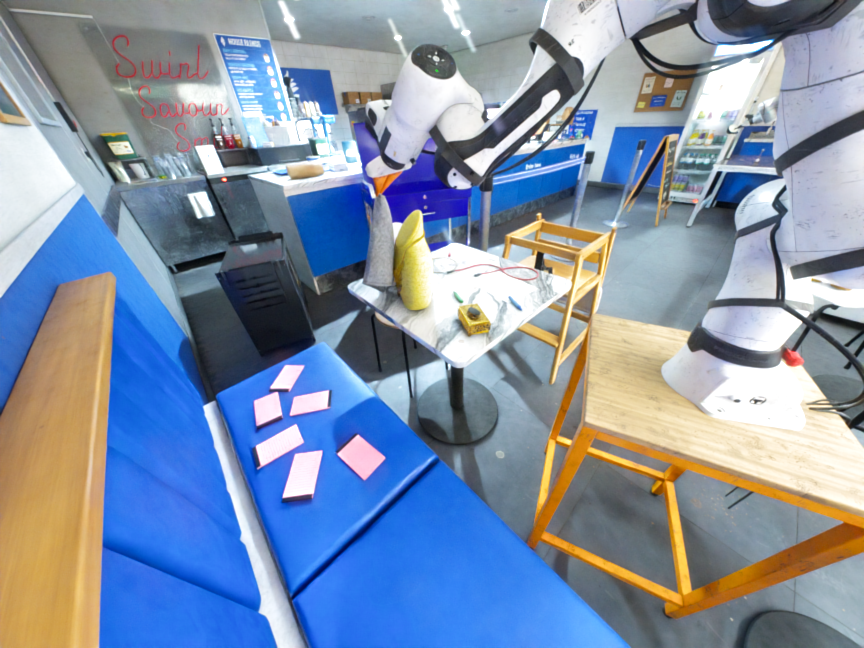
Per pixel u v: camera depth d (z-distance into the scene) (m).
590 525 1.019
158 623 0.272
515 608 0.525
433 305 0.907
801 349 1.702
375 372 1.699
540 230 1.637
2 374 0.380
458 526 0.639
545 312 2.141
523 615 0.517
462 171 0.478
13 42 1.678
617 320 0.781
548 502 0.747
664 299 2.221
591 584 0.889
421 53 0.414
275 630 0.539
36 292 0.559
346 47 5.792
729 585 0.622
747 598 0.842
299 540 0.631
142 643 0.244
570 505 1.076
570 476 0.642
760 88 3.738
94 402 0.352
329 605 0.542
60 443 0.305
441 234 3.264
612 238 1.394
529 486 1.138
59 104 1.902
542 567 0.576
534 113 0.410
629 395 0.573
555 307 1.860
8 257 0.511
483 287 0.989
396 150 0.536
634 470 1.057
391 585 0.561
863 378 0.393
